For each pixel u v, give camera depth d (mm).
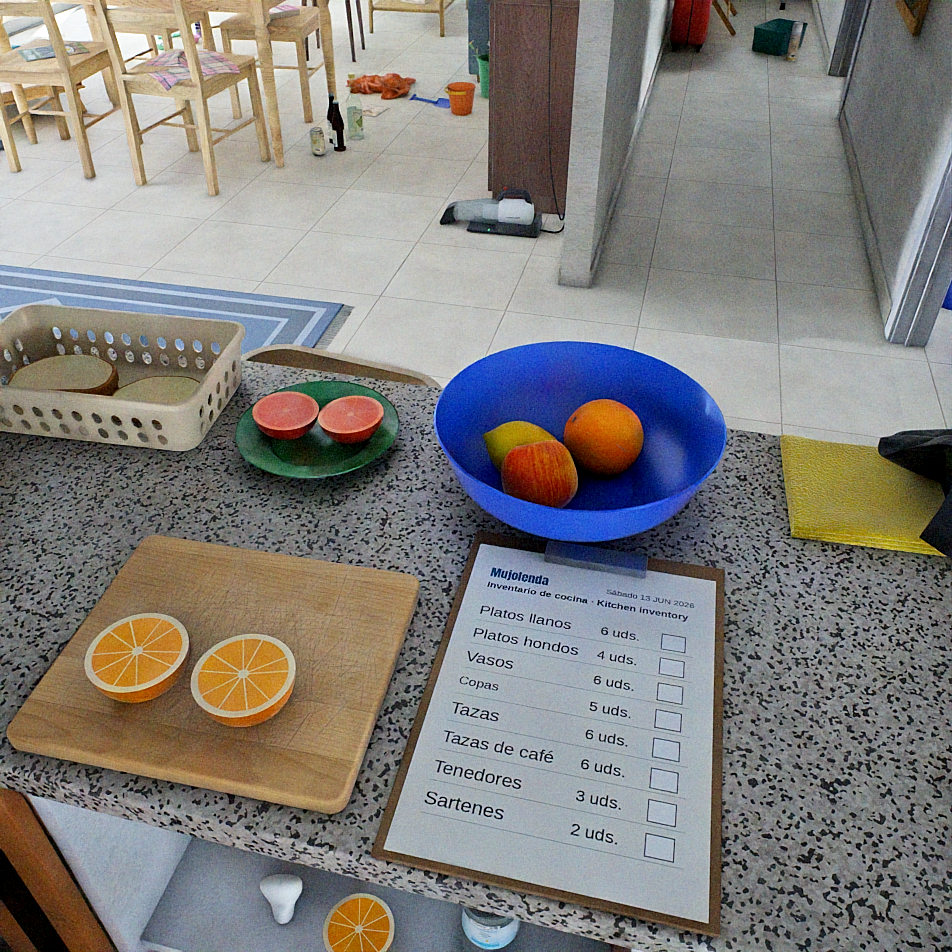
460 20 6278
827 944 539
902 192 3001
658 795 612
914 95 3046
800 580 776
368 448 900
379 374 1327
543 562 788
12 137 3970
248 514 845
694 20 5451
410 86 5046
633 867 573
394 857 579
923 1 3045
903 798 614
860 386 2654
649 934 547
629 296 3097
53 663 688
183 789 622
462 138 4366
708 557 798
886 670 700
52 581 778
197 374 1028
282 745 630
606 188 3255
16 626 738
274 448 917
